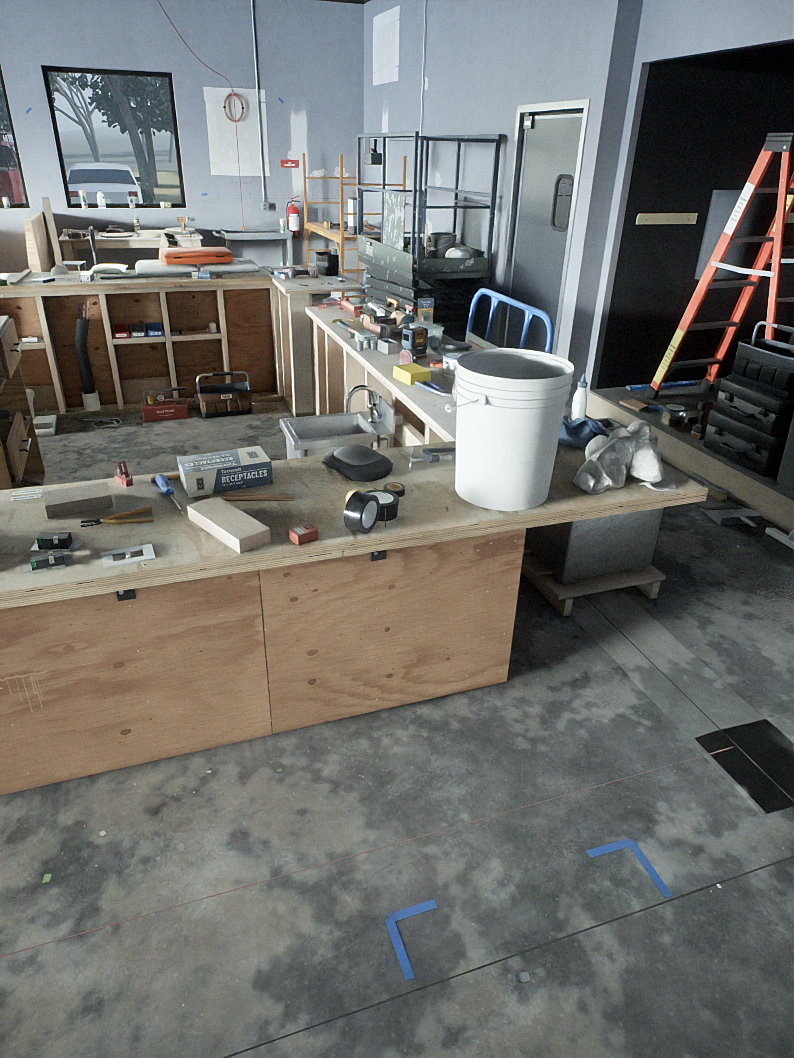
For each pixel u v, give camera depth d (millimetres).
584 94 4684
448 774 2287
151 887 1918
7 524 1755
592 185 4740
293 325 4947
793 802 2216
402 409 3038
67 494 1827
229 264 5276
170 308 5178
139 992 1680
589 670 2763
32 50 7599
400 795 2209
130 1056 1561
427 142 7014
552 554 3121
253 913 1859
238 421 5184
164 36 7913
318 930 1822
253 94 8445
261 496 1917
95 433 4910
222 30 8060
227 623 2144
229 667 2223
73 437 4834
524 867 1995
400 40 7493
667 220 4926
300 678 2338
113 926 1820
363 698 2473
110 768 2253
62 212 8365
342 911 1869
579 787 2251
